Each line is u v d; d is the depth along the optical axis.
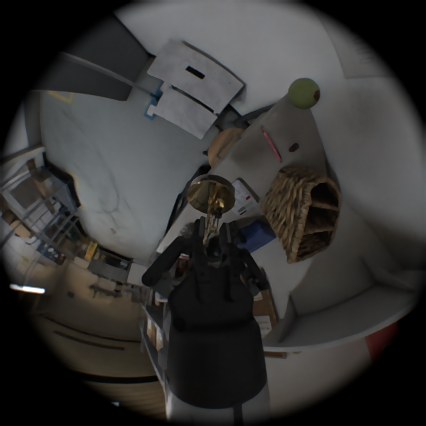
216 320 0.050
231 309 0.060
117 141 0.629
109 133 0.549
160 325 0.455
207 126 0.550
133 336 1.095
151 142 0.735
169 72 0.184
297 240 0.206
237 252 0.119
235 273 0.085
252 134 0.226
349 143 0.131
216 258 0.443
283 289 0.400
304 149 0.251
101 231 1.520
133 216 1.325
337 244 0.290
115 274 1.809
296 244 0.208
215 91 0.270
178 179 1.042
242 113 0.587
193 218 0.421
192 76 0.214
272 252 0.575
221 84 0.249
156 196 1.147
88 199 0.949
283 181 0.280
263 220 0.487
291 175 0.252
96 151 0.603
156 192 1.109
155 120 0.613
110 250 2.215
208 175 0.160
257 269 0.102
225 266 0.101
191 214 0.403
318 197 0.266
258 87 0.243
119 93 0.307
